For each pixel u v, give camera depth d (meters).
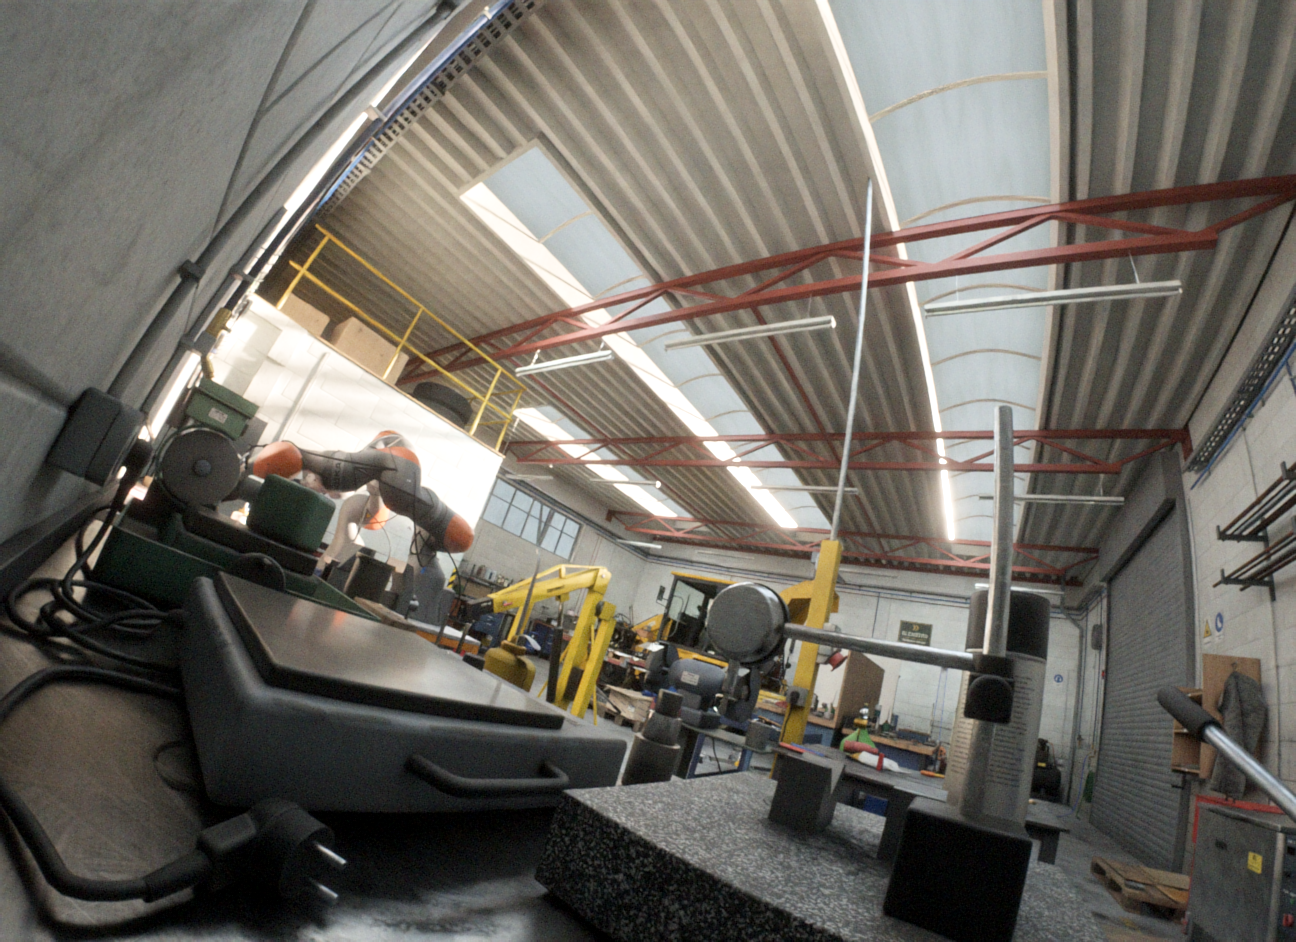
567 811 0.256
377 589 1.058
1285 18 1.216
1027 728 0.284
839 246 3.665
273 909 0.149
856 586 11.420
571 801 0.258
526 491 11.801
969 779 0.203
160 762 0.205
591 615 3.447
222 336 1.747
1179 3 1.440
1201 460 3.350
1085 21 1.701
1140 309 3.027
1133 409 3.969
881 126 3.004
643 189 3.959
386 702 0.272
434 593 1.779
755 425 8.055
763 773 5.097
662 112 3.236
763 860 0.229
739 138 3.159
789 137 3.070
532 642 0.706
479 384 8.741
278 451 1.320
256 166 0.418
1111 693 5.487
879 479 7.556
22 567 0.277
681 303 5.245
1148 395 3.841
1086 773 6.035
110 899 0.105
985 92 2.573
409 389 9.398
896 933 0.163
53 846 0.107
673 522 13.802
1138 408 3.927
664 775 0.467
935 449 6.000
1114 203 2.392
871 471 7.213
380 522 2.333
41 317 0.160
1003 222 2.887
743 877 0.201
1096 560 7.308
